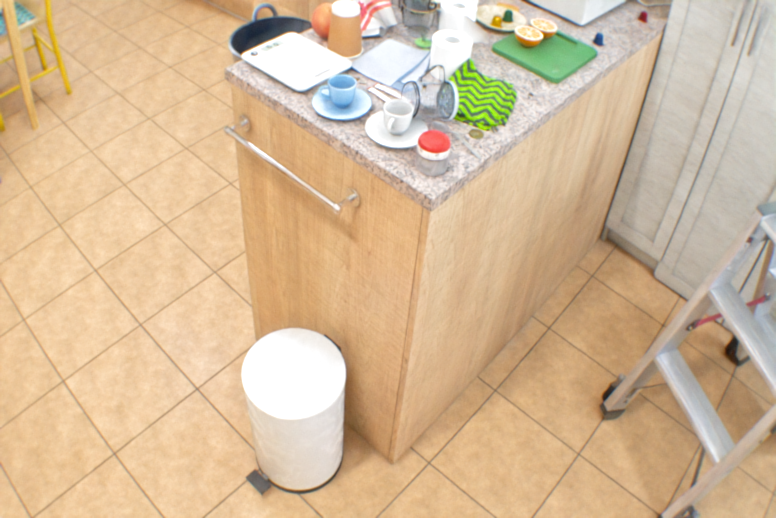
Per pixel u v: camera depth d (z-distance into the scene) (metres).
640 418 1.920
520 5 1.775
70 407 1.821
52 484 1.637
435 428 1.878
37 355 1.937
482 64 1.498
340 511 1.681
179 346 2.017
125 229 2.364
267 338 1.591
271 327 1.916
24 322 2.023
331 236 1.441
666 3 1.944
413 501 1.714
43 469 1.665
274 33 3.085
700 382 2.022
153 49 3.336
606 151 1.939
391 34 1.574
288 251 1.615
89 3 3.801
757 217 1.448
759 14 1.542
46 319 2.042
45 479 1.644
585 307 2.233
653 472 1.786
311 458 1.591
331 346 1.589
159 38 3.428
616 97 1.755
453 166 1.214
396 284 1.352
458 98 1.265
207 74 3.154
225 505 1.665
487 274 1.587
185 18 3.609
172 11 3.680
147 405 1.858
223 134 2.801
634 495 1.734
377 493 1.725
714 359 2.092
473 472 1.783
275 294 1.787
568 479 1.772
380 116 1.289
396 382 1.546
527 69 1.497
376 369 1.585
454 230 1.293
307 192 1.425
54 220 2.376
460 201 1.246
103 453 1.730
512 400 1.956
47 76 3.143
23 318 2.035
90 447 1.737
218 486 1.702
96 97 2.993
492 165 1.282
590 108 1.608
